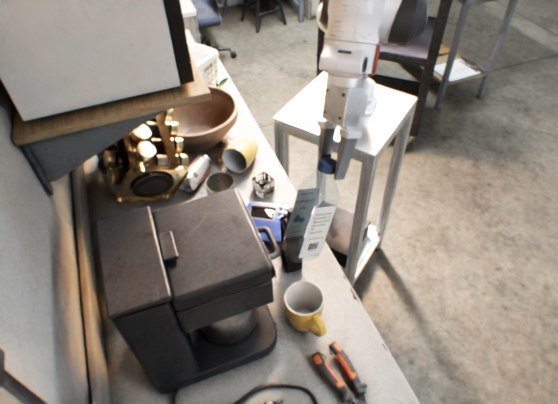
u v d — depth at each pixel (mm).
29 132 831
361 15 644
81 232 1116
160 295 671
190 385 921
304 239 803
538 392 1764
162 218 799
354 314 1033
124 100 901
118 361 959
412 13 709
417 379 1814
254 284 732
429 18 2706
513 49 3771
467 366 1848
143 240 746
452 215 2444
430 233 2357
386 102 1597
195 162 1316
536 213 2445
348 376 919
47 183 950
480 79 3430
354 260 1824
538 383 1790
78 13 741
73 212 1176
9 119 855
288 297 982
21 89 792
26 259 729
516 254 2251
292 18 4229
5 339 566
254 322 950
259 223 1188
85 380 843
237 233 772
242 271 717
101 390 849
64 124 847
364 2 636
